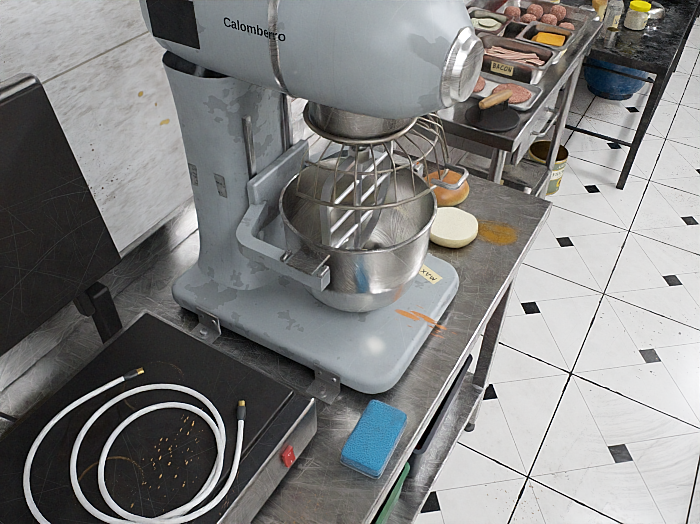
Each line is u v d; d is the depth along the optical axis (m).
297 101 1.465
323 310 1.047
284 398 0.840
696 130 3.334
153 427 0.803
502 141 1.636
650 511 1.767
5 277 0.737
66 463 0.763
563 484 1.827
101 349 0.909
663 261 2.554
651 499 1.794
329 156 1.064
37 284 0.776
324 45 0.680
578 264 2.533
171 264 1.196
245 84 0.855
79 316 1.067
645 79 3.294
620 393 2.068
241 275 1.073
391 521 1.498
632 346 2.219
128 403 0.829
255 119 0.916
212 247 1.071
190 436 0.795
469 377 1.817
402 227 1.071
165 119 1.104
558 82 1.864
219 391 0.846
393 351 0.984
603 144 3.209
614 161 3.094
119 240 1.115
